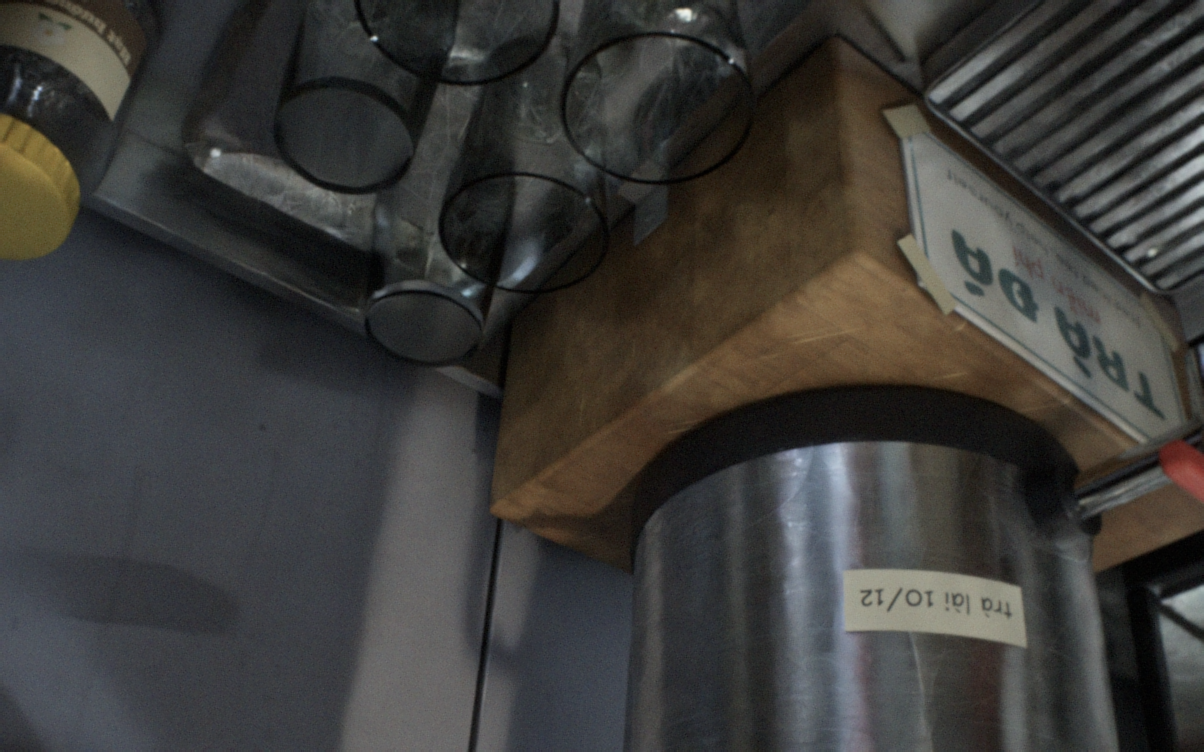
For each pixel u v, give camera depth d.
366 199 0.624
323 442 0.635
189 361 0.609
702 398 0.519
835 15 0.491
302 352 0.650
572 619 0.680
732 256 0.506
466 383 0.675
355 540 0.622
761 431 0.503
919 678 0.424
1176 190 0.537
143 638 0.539
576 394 0.588
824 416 0.490
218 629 0.561
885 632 0.436
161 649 0.541
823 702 0.430
